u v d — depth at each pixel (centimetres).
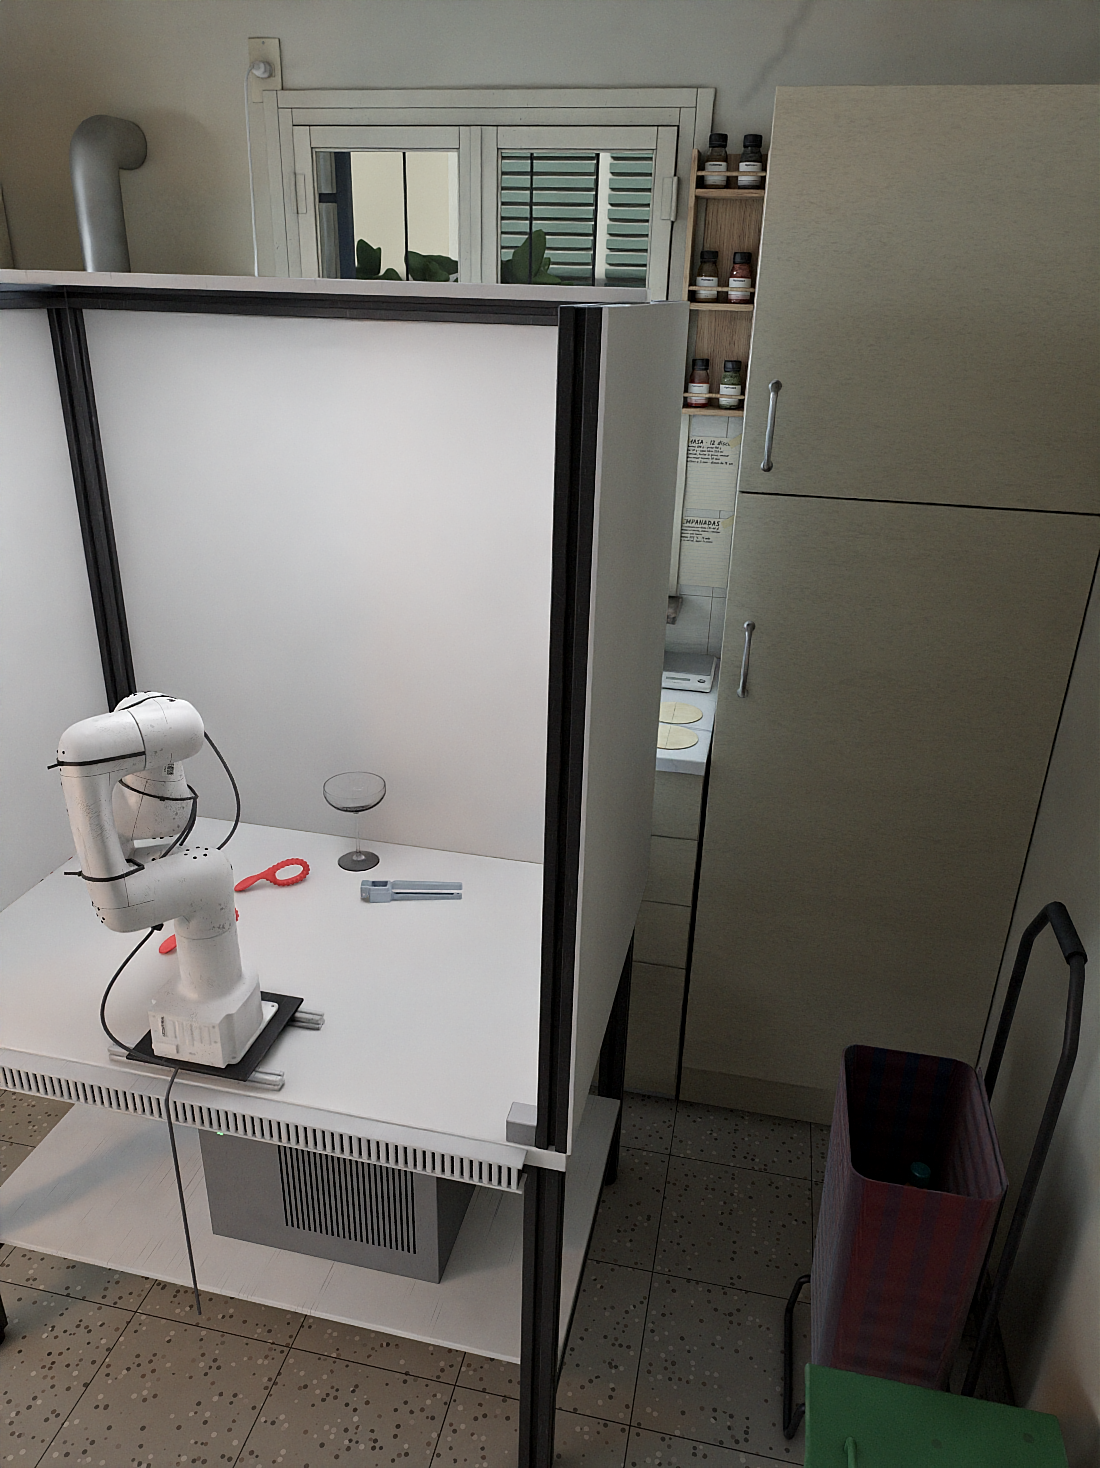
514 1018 155.4
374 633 186.2
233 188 234.3
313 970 164.9
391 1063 145.8
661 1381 178.9
